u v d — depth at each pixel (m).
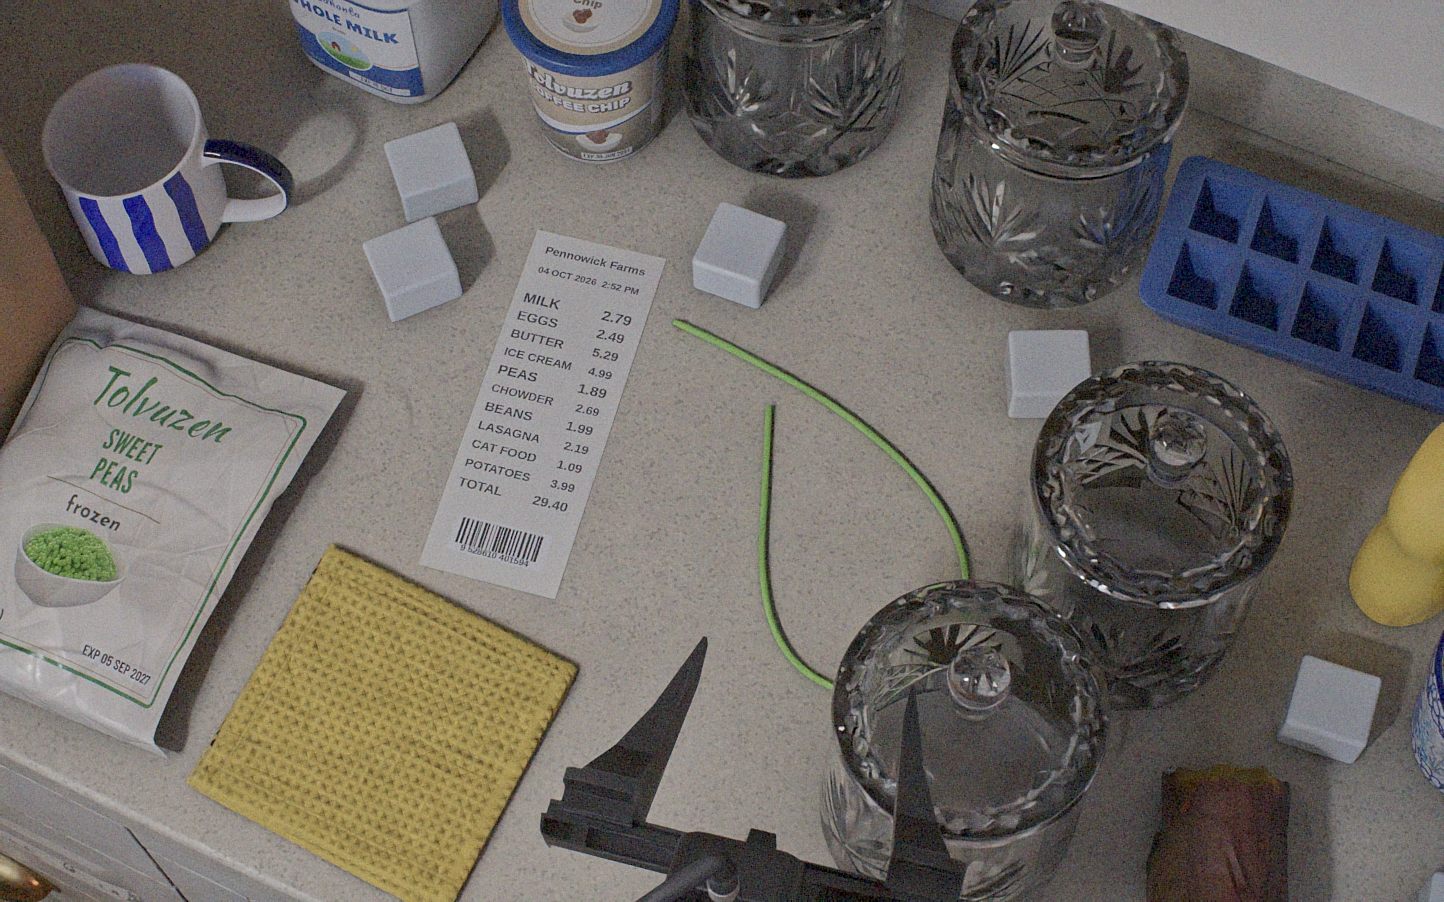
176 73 1.374
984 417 1.265
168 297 1.306
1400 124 1.277
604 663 1.206
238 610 1.222
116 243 1.273
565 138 1.319
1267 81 1.298
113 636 1.174
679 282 1.305
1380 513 1.237
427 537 1.238
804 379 1.277
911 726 0.932
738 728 1.190
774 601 1.220
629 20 1.248
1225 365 1.277
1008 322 1.291
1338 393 1.269
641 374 1.280
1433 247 1.272
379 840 1.160
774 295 1.300
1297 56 0.802
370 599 1.217
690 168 1.338
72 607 1.173
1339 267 1.302
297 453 1.232
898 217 1.321
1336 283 1.263
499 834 1.167
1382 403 1.266
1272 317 1.287
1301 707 1.157
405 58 1.312
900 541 1.234
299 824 1.164
